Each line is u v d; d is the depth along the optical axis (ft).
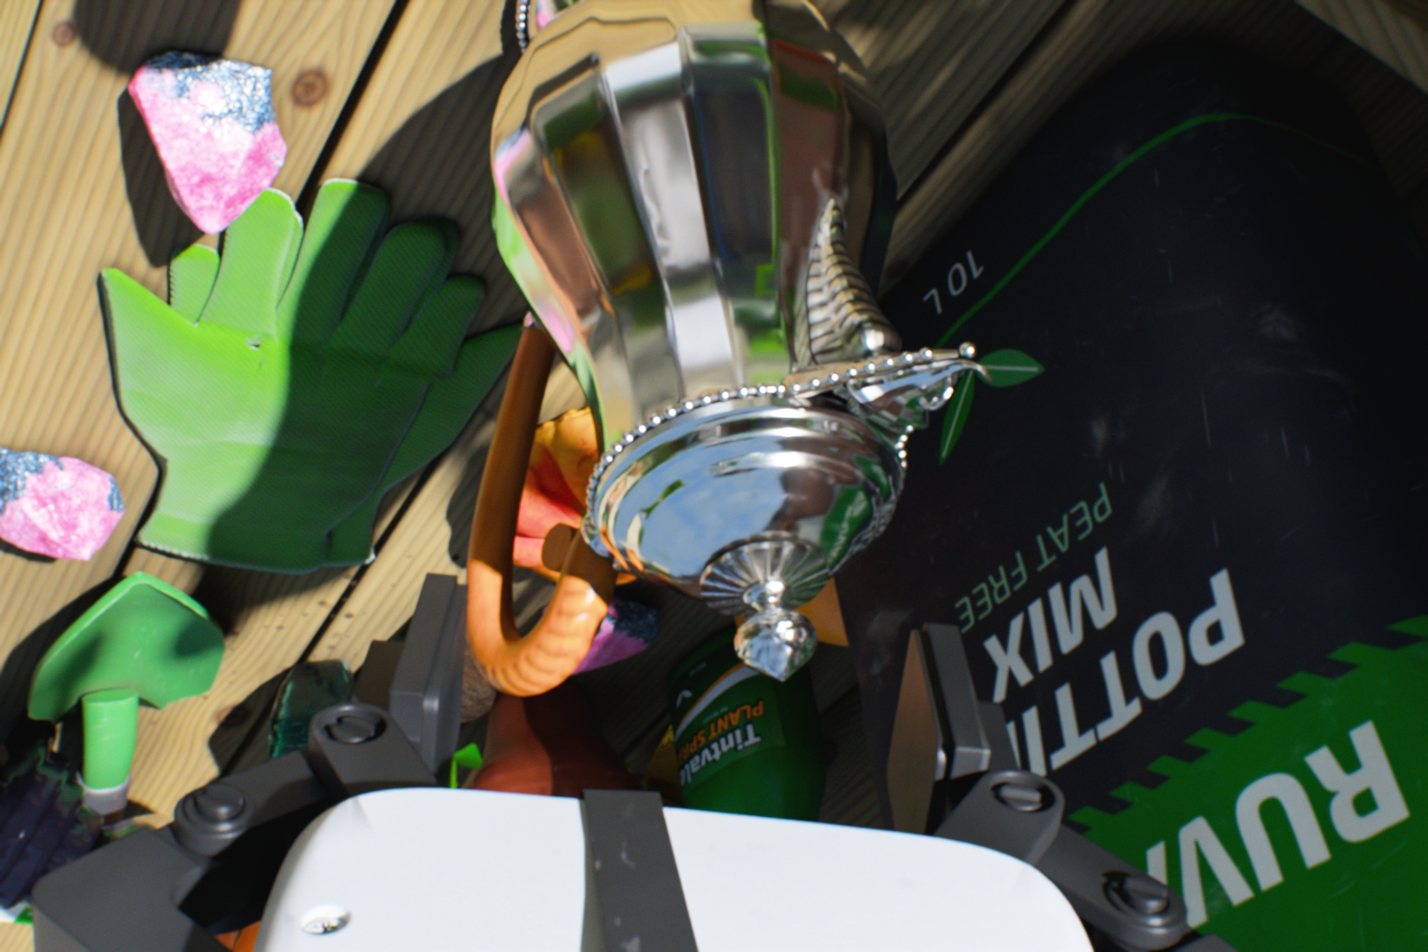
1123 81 2.008
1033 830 0.800
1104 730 1.804
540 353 1.841
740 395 1.416
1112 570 1.837
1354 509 1.628
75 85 1.893
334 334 2.237
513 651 1.671
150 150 1.980
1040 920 0.702
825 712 3.279
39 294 2.142
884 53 1.997
